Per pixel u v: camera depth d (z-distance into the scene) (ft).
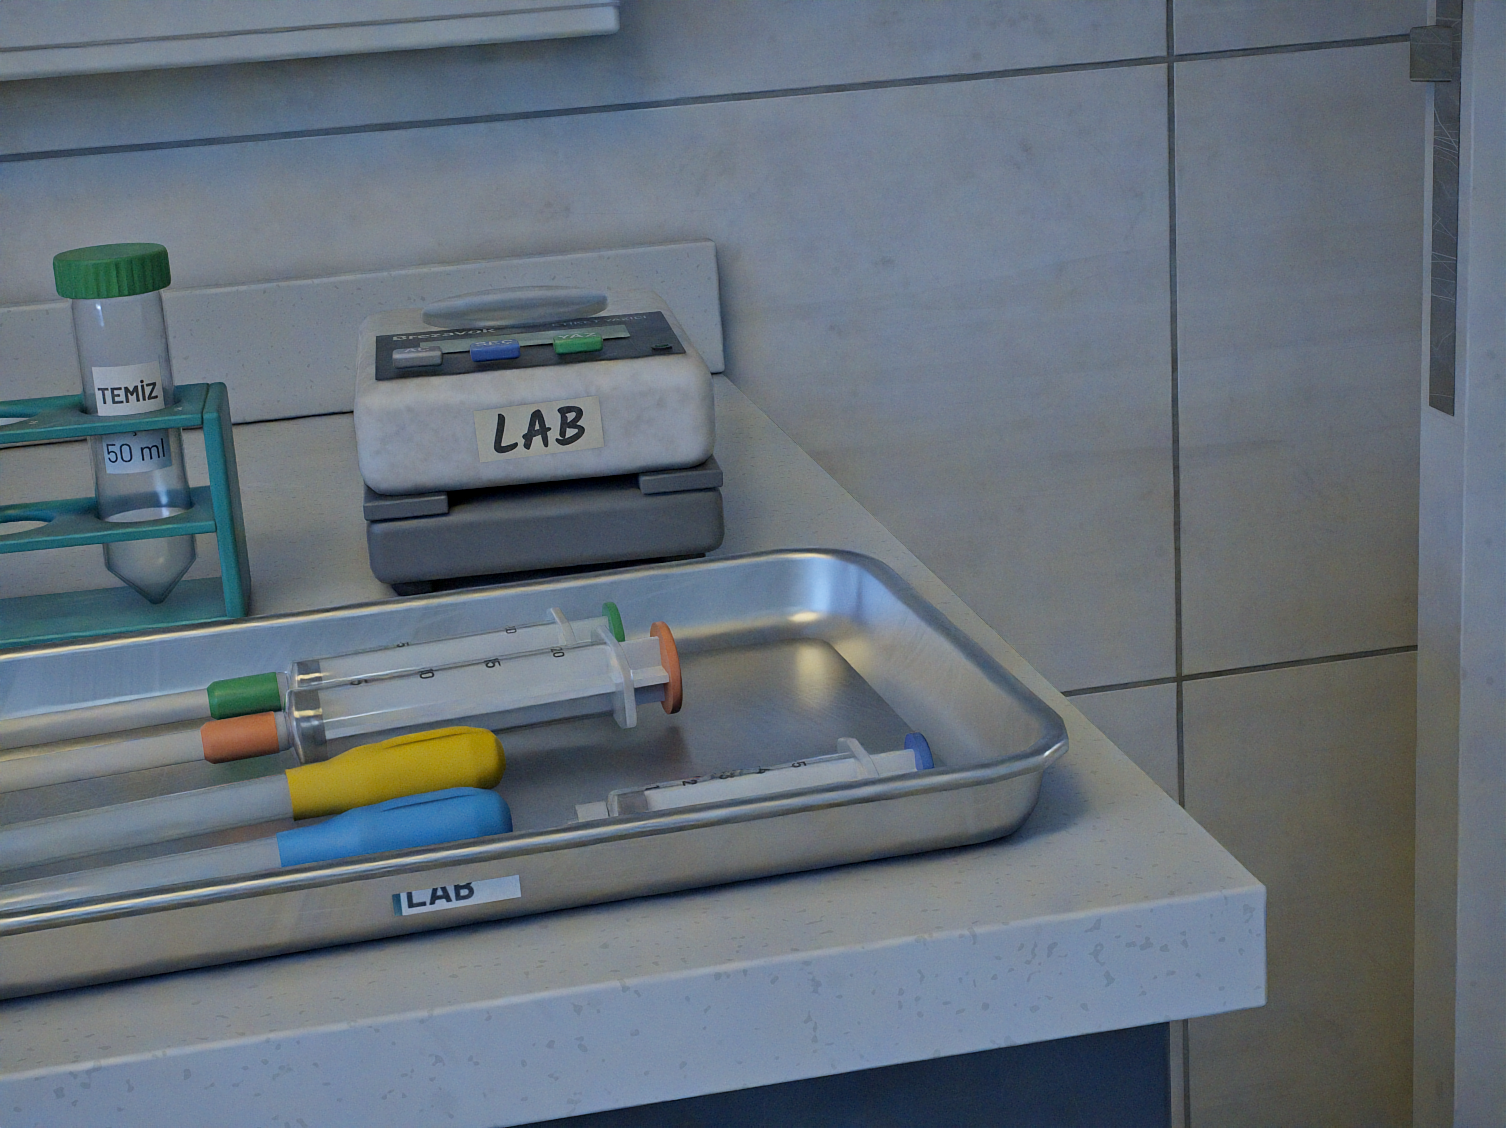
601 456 2.633
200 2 3.295
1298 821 4.150
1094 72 3.739
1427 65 3.336
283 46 3.332
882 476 3.838
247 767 2.189
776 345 3.748
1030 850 1.912
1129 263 3.830
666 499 2.657
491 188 3.598
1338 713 4.112
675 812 1.814
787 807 1.828
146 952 1.764
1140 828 1.940
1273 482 3.978
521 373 2.619
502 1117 1.745
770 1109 1.854
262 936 1.782
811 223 3.710
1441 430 3.468
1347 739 4.128
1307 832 4.159
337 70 3.511
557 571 2.734
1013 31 3.697
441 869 1.795
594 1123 1.827
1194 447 3.933
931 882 1.866
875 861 1.911
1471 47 3.260
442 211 3.592
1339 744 4.127
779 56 3.635
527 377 2.613
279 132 3.519
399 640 2.379
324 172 3.544
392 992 1.745
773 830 1.853
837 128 3.680
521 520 2.640
